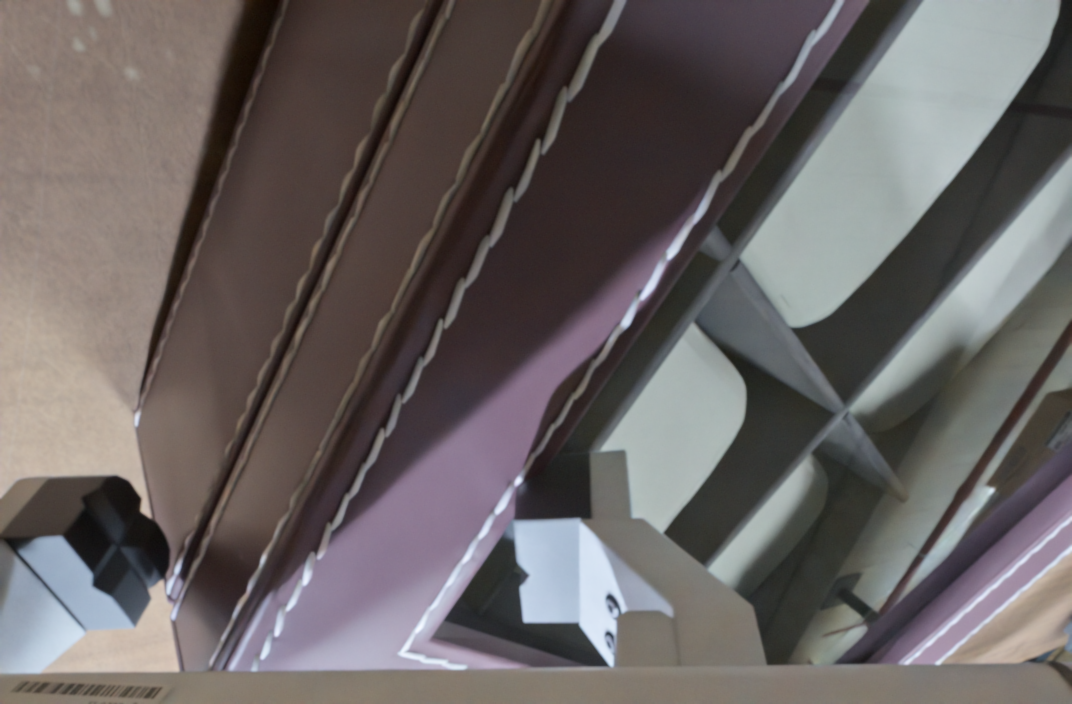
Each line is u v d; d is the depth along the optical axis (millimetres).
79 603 95
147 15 110
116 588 95
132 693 54
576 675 52
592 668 53
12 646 91
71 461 153
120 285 134
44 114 113
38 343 135
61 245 126
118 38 111
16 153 115
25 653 93
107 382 145
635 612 65
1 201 118
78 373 141
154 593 185
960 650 503
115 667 196
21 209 120
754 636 62
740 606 64
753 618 63
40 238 124
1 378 136
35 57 109
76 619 98
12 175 117
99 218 126
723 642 61
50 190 120
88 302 134
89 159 119
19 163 116
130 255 131
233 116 123
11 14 105
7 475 149
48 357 137
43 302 131
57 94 112
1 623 89
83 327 136
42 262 126
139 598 100
